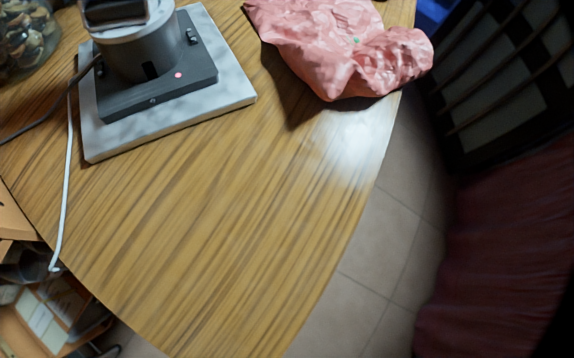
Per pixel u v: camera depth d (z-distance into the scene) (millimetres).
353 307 796
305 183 227
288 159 236
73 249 198
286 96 265
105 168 231
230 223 212
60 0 351
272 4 308
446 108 967
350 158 237
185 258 200
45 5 329
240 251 203
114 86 233
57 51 303
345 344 735
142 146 240
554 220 323
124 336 747
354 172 231
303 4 308
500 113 652
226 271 196
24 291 442
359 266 861
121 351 720
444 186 985
